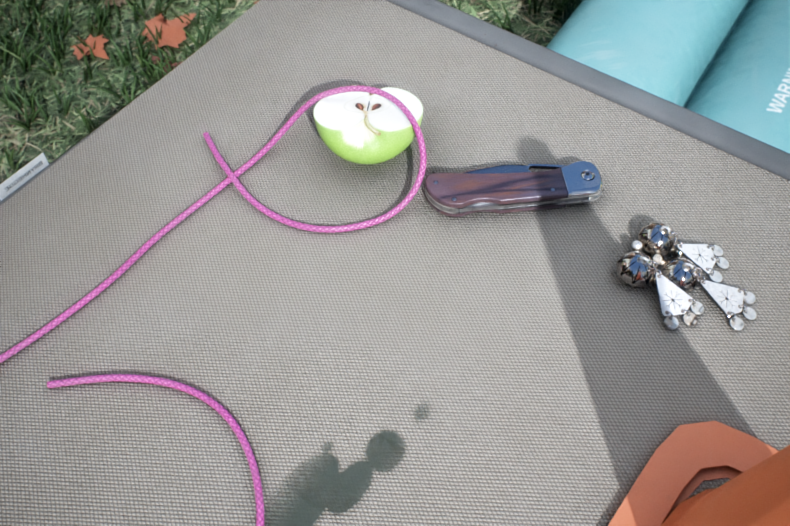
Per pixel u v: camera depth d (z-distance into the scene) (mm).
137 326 487
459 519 414
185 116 598
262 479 429
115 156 580
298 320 486
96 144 595
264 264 511
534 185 522
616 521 406
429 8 644
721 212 521
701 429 433
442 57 615
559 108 579
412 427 444
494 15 1160
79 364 473
